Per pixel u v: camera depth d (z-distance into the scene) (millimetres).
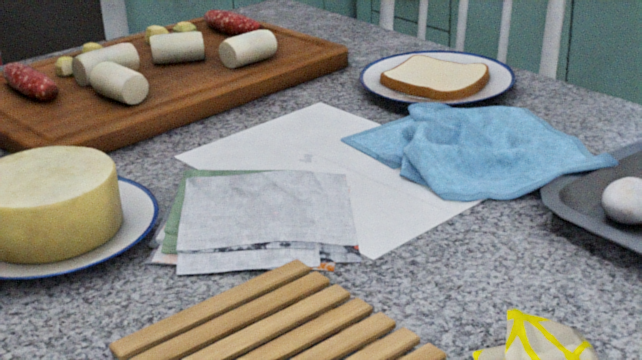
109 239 769
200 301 695
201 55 1132
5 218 719
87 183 747
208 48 1188
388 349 609
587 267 718
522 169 869
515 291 691
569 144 916
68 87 1071
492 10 2637
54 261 738
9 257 736
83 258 738
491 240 761
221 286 713
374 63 1137
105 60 1069
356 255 744
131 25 2605
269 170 870
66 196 727
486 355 609
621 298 677
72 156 795
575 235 764
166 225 773
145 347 627
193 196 817
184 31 1220
